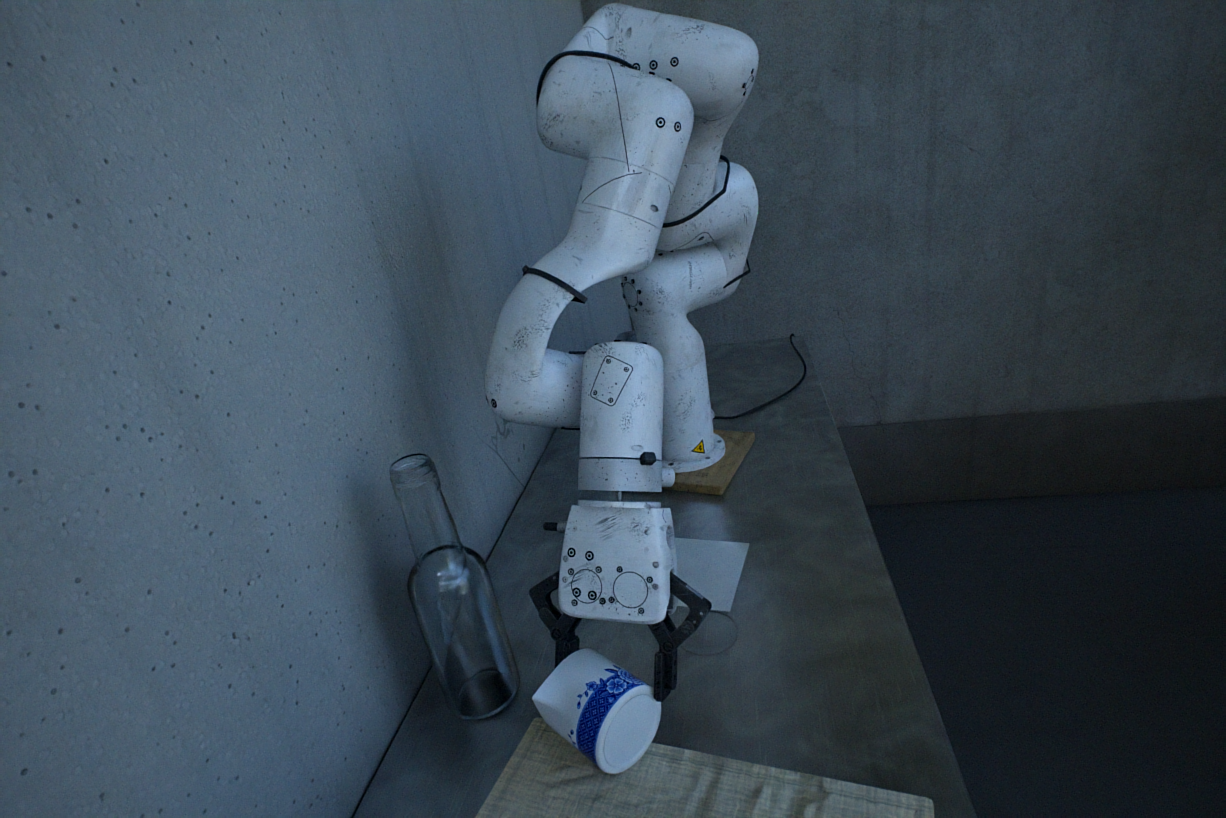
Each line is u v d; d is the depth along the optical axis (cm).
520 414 58.7
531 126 125.4
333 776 54.3
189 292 44.0
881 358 212.8
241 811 44.7
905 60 176.6
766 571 75.5
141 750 38.1
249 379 48.7
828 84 181.8
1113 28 166.8
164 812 39.2
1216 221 181.7
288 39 56.4
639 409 55.9
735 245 88.0
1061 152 180.3
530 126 124.8
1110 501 215.1
